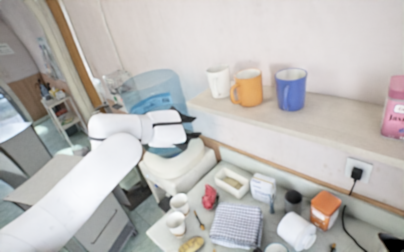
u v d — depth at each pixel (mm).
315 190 857
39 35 2844
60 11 2560
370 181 700
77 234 1374
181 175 1070
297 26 622
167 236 892
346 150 480
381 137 465
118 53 1452
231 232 783
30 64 4322
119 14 1208
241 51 796
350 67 579
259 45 736
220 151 1173
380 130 475
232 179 1051
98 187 382
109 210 1649
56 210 346
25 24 3055
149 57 1224
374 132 484
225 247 808
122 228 1773
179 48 1015
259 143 979
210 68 789
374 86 557
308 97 670
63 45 2720
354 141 476
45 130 4326
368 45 519
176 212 883
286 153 901
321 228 769
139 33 1171
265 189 884
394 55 493
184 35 950
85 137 3700
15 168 2237
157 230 924
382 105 559
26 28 3165
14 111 5960
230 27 776
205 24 843
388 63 508
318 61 633
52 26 2558
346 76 599
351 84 600
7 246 301
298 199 864
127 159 430
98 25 1450
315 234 709
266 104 685
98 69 1852
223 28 797
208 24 834
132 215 2155
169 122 617
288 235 723
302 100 606
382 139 459
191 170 1096
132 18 1144
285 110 590
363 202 732
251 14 698
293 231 714
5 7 3183
